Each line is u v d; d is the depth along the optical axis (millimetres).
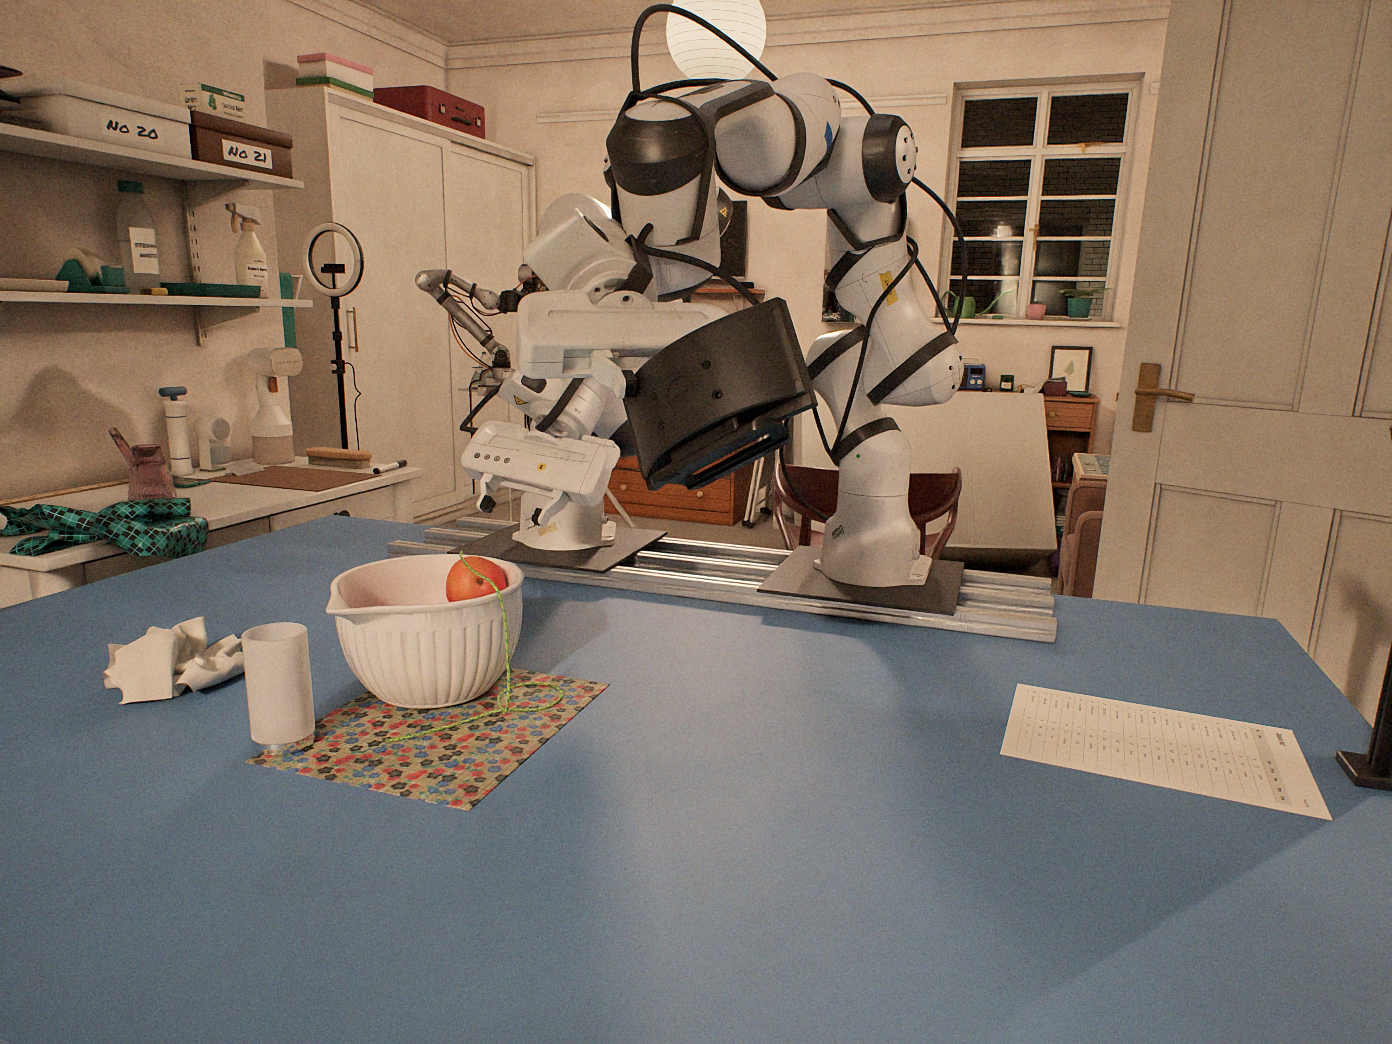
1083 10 4403
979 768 926
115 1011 581
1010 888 731
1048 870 756
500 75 5471
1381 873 764
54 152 1801
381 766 896
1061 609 1446
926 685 1132
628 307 794
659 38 5087
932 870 752
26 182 1853
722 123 882
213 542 1819
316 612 1342
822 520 2500
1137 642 1305
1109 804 863
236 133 2077
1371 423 1719
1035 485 4161
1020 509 4128
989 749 967
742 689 1106
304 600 1395
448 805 829
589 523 1600
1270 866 770
